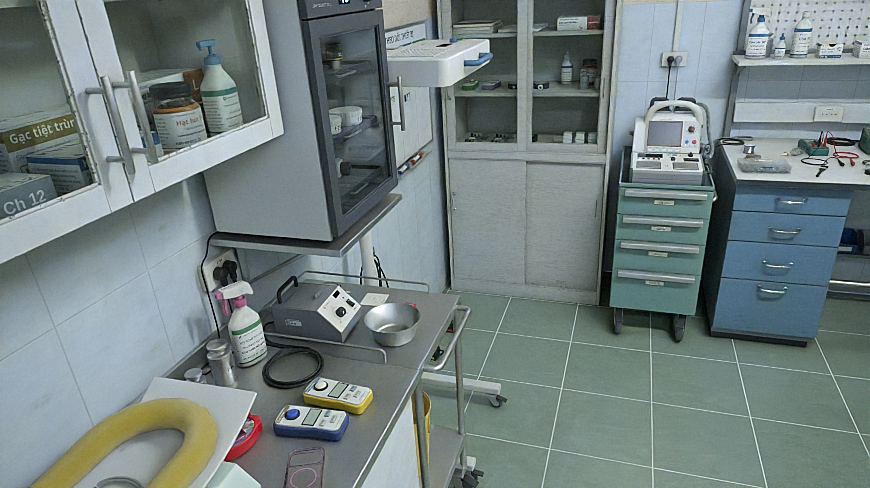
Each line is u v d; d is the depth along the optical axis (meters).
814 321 2.773
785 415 2.476
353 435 1.268
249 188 1.429
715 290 2.942
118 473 1.105
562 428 2.484
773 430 2.401
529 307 3.404
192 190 1.464
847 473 2.179
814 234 2.609
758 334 2.904
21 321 1.069
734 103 3.077
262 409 1.365
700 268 2.806
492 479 2.253
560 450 2.371
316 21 1.229
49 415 1.138
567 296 3.416
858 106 2.883
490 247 3.450
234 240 1.508
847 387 2.613
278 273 1.867
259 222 1.464
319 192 1.369
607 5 2.739
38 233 0.770
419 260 3.175
